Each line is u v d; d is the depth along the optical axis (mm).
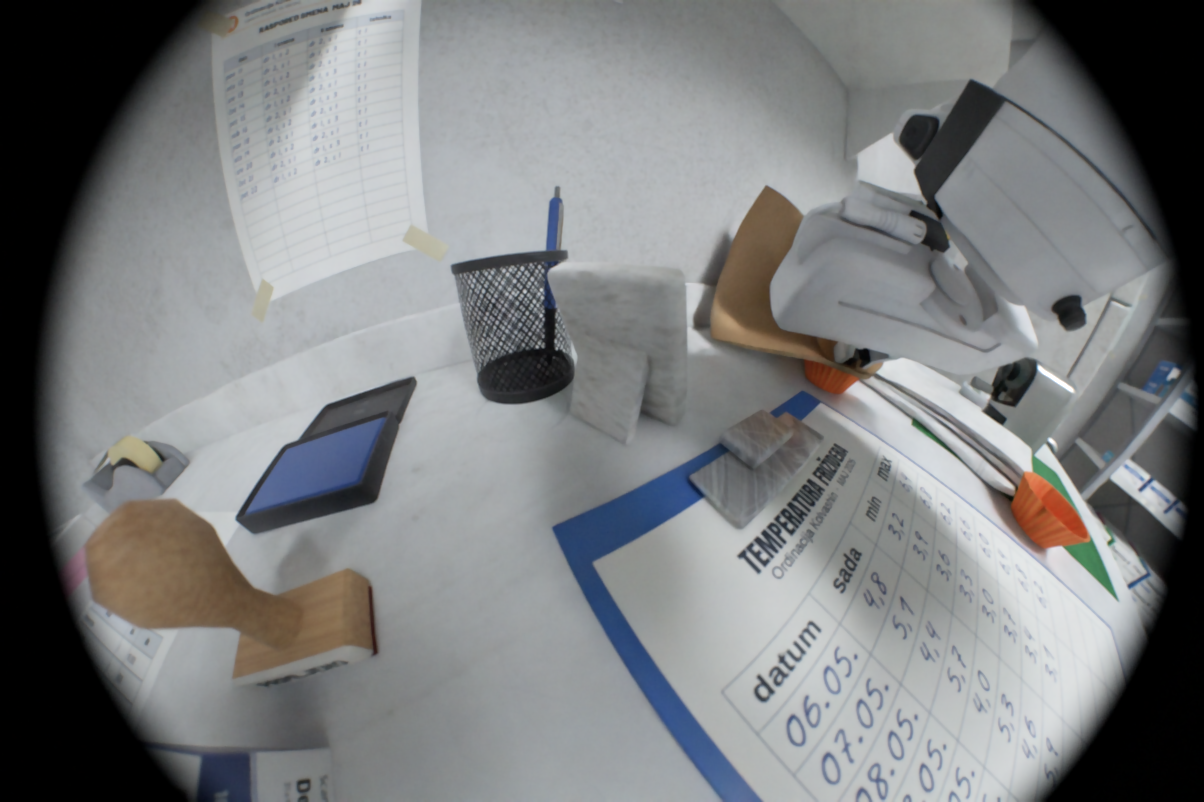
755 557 76
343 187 97
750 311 262
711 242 285
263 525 52
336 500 75
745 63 132
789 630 51
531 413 158
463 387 186
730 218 272
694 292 299
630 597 67
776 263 235
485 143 135
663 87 145
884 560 61
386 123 84
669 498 103
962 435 111
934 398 171
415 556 73
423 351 202
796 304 110
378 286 161
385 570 65
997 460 75
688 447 133
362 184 105
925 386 199
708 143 200
